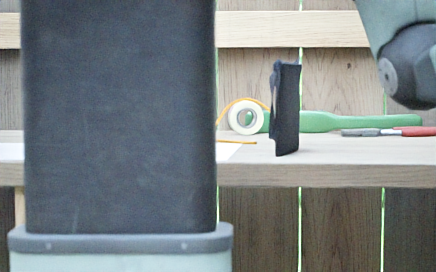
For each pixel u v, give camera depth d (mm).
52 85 1191
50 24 1181
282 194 2245
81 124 1197
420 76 1296
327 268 2261
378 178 1611
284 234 2257
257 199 2250
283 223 2254
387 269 2252
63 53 1185
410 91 1320
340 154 1725
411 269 2248
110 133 1198
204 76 1193
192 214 1210
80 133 1198
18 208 1678
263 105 2086
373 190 2230
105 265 1205
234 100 2224
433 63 1263
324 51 2196
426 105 1336
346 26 2151
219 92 2224
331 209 2242
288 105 1709
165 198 1207
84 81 1190
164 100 1191
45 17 1180
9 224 2297
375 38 1349
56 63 1187
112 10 1178
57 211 1211
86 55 1185
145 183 1205
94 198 1208
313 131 2125
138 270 1205
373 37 1353
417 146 1856
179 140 1197
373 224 2240
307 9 2186
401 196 2227
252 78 2215
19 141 1976
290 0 2186
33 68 1191
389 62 1324
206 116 1201
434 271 2245
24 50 1195
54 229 1214
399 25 1326
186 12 1177
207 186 1213
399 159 1650
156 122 1195
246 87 2218
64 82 1190
